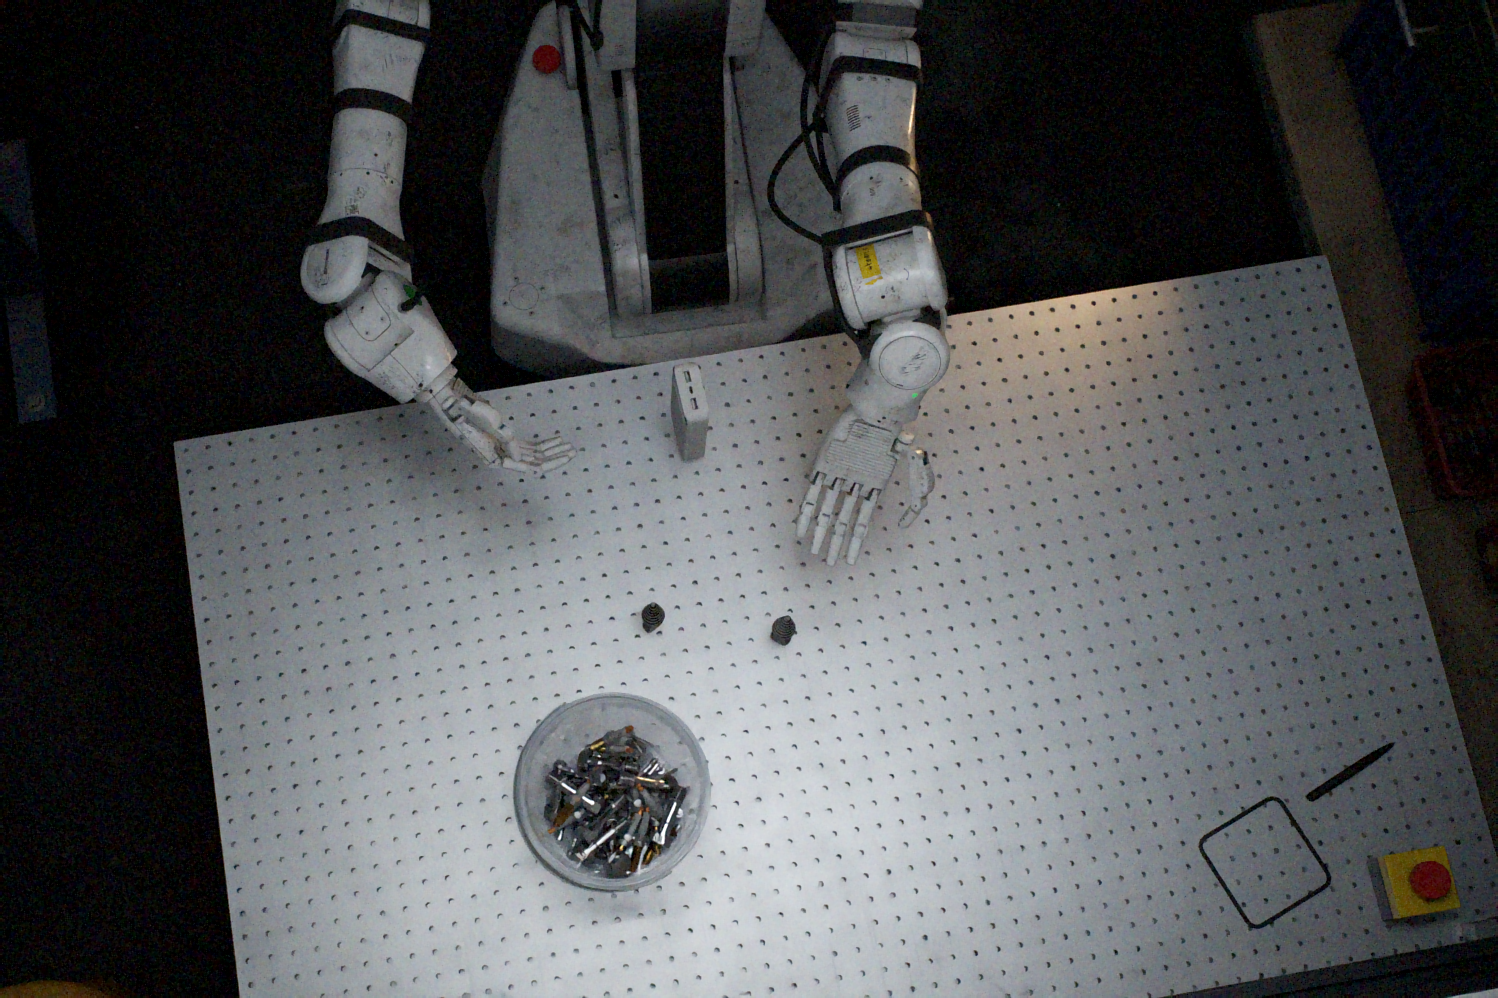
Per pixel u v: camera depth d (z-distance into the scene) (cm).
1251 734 215.0
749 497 221.4
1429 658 217.7
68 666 288.9
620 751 207.9
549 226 266.6
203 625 217.0
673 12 224.7
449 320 303.3
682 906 209.7
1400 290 284.0
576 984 207.5
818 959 208.4
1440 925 209.9
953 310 304.5
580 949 208.4
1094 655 217.1
